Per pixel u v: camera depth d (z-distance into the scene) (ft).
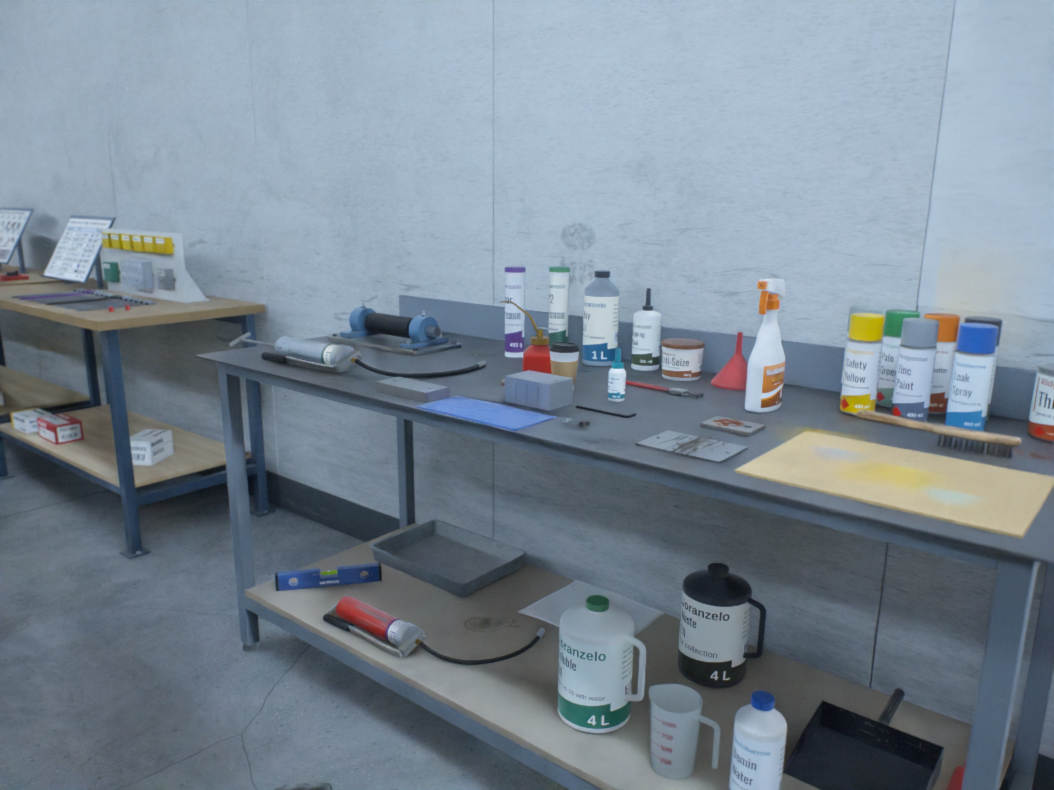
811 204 6.122
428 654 6.689
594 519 7.994
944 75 5.421
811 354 6.187
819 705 5.752
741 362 6.206
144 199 12.402
